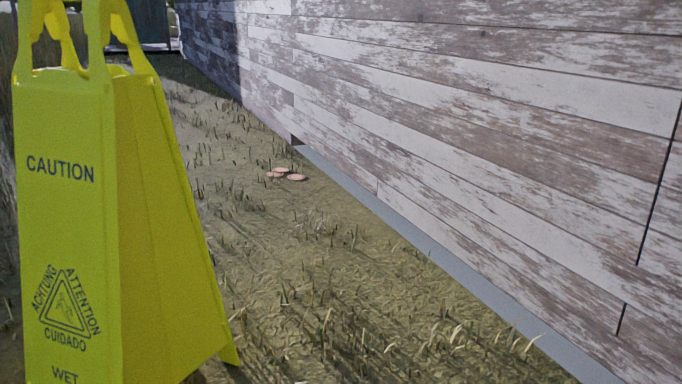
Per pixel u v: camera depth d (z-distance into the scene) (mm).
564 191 1194
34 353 939
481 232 1520
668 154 950
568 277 1221
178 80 6130
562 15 1128
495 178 1424
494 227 1459
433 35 1610
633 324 1069
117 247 818
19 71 836
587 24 1071
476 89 1447
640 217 1018
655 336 1025
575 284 1204
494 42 1348
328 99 2564
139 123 856
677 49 903
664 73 931
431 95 1670
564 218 1206
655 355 1031
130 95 829
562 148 1182
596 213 1118
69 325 886
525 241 1345
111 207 808
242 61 4380
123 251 854
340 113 2440
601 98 1064
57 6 841
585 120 1110
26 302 935
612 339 1126
